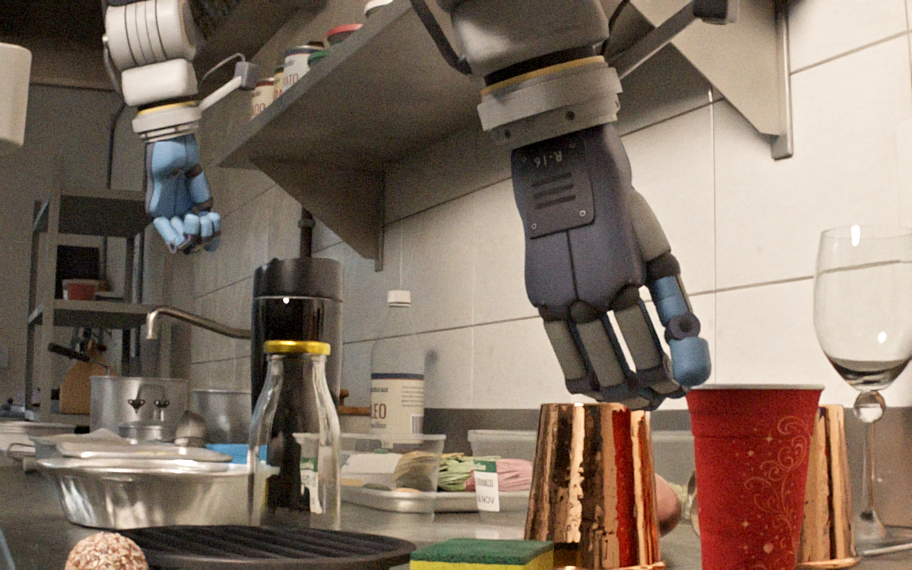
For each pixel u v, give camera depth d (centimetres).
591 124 53.2
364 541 69.1
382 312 213.9
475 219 180.3
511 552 59.9
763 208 117.0
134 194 369.1
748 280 118.7
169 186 114.0
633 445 70.1
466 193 183.9
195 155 113.4
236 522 89.9
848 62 106.0
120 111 569.9
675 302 52.5
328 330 108.5
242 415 190.8
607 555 68.2
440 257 191.3
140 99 109.4
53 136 606.4
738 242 120.6
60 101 609.3
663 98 134.7
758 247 117.5
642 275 52.6
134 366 464.9
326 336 108.3
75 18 351.1
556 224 53.3
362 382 221.6
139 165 503.3
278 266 107.9
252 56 318.7
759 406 61.7
